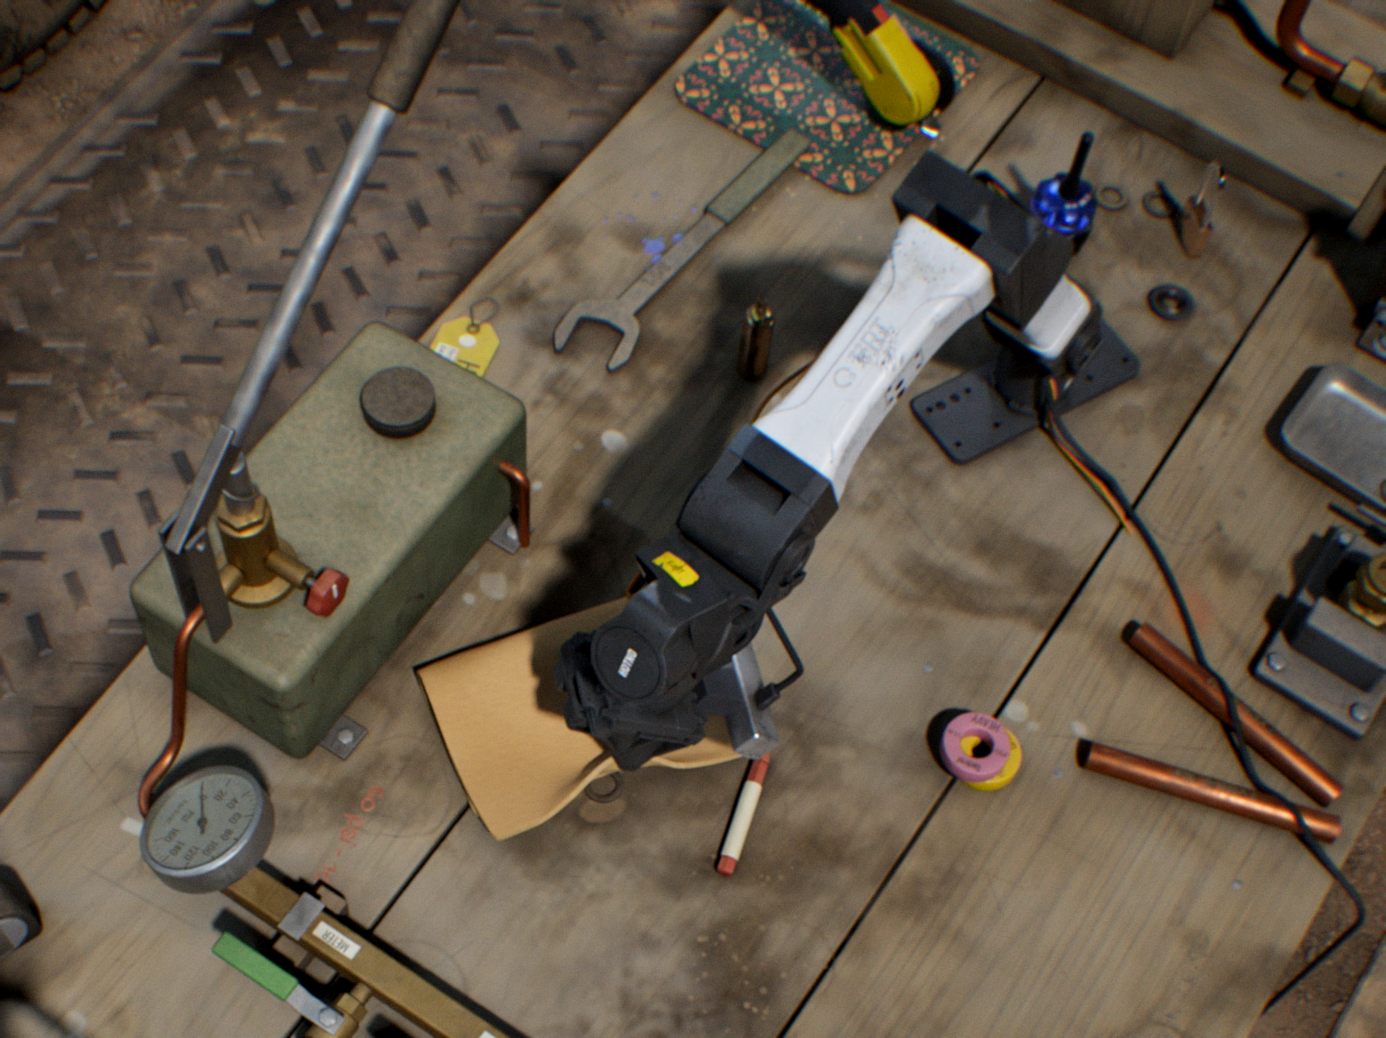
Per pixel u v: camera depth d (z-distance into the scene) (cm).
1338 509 152.5
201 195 271.9
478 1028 131.0
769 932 138.8
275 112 277.8
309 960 137.1
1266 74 165.3
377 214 270.5
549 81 280.1
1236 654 147.4
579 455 153.7
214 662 135.2
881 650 147.3
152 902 139.6
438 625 147.9
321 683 136.3
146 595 134.3
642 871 140.5
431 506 136.9
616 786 142.7
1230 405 156.1
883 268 114.8
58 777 143.2
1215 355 158.0
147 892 139.8
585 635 131.4
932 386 156.4
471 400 140.2
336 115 277.6
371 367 141.2
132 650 244.3
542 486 152.6
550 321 158.6
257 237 268.4
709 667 122.3
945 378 156.7
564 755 142.6
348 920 139.1
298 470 137.9
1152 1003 136.9
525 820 139.1
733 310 159.1
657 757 140.4
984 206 112.3
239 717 141.9
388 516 136.5
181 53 282.4
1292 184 161.9
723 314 159.0
